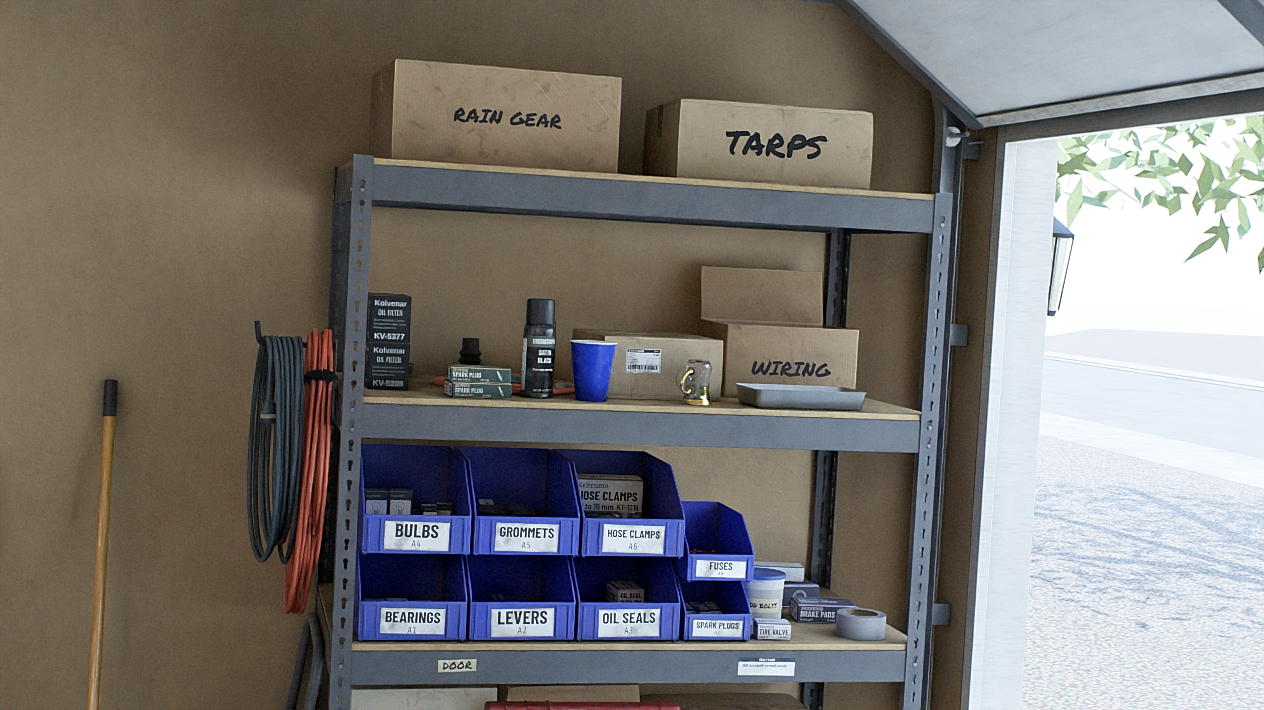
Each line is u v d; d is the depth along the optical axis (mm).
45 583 3776
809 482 4171
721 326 3774
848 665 3546
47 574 3775
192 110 3781
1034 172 3855
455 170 3291
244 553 3870
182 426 3821
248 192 3820
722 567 3487
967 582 3904
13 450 3742
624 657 3434
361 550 3321
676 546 3462
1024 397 3886
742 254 4094
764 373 3745
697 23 4031
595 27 3976
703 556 3475
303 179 3846
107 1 3725
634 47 4000
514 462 3747
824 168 3583
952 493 4002
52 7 3700
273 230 3838
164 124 3769
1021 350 3877
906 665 3573
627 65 3999
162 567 3831
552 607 3411
